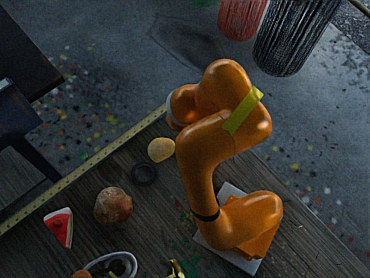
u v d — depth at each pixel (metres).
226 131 0.568
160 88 2.004
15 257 0.894
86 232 0.927
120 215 0.902
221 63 0.604
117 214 0.897
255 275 0.917
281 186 1.009
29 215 0.919
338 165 1.909
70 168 1.803
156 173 0.989
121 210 0.901
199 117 0.723
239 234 0.665
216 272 0.914
